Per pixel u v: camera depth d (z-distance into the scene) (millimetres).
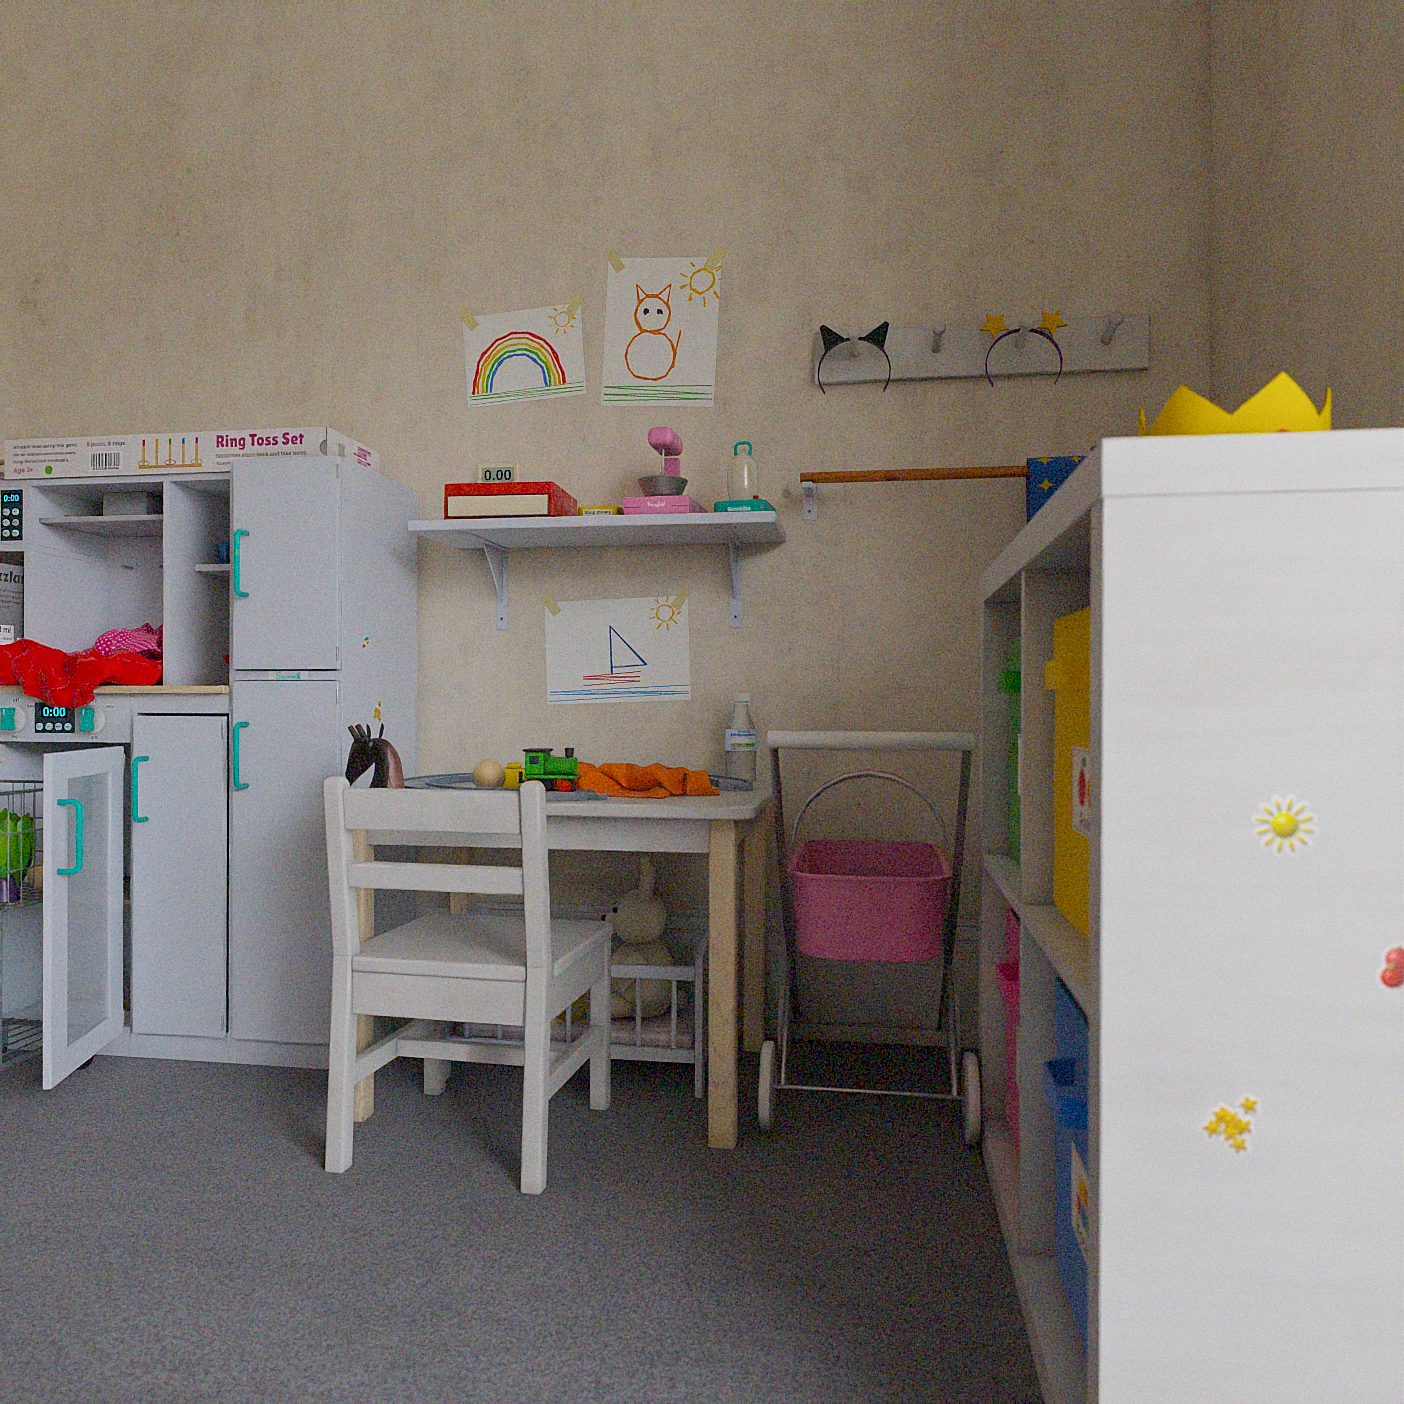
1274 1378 666
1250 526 667
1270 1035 666
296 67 2015
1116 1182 681
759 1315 1014
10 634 1845
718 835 1392
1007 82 1802
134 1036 1741
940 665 1821
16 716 1765
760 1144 1405
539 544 1898
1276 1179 665
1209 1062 672
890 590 1835
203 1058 1720
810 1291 1056
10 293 2116
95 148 2085
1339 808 659
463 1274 1085
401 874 1308
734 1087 1391
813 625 1857
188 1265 1100
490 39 1952
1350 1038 658
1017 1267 1051
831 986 1835
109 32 2079
